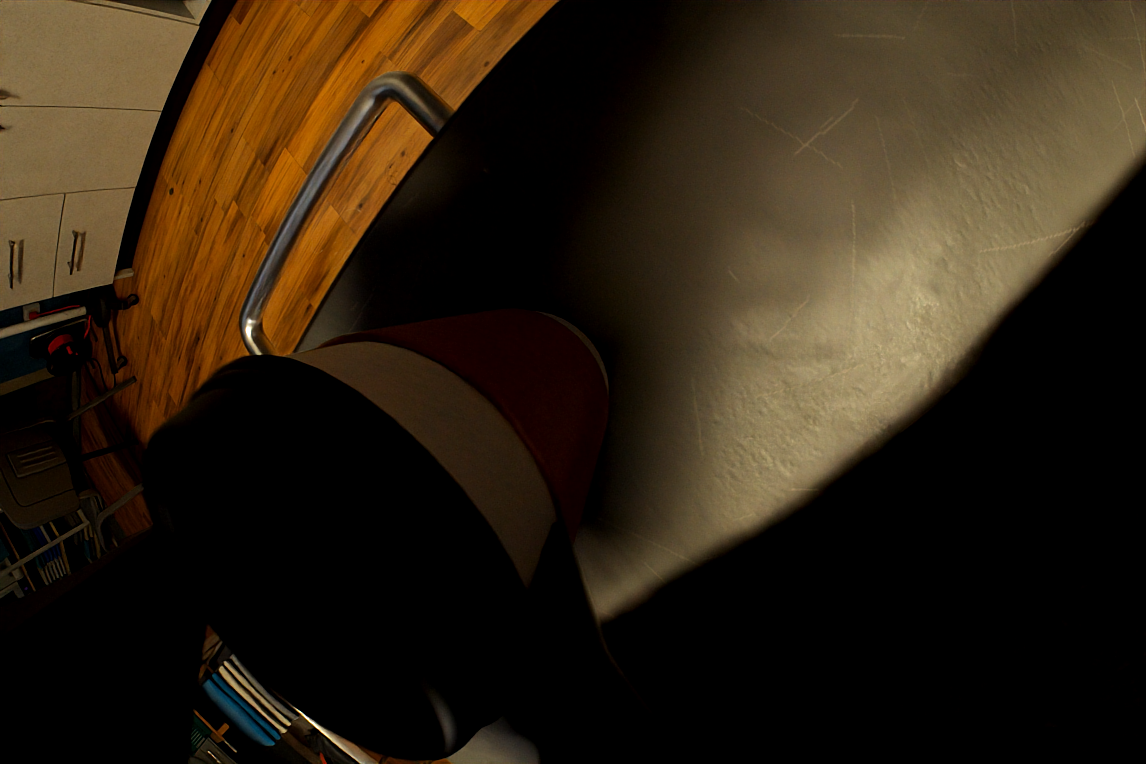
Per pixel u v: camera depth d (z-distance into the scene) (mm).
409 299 151
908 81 96
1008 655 66
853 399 125
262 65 948
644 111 117
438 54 846
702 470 143
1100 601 53
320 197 165
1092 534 74
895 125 101
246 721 771
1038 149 89
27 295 886
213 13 878
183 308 1279
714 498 144
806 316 122
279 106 970
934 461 123
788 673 159
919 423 121
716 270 125
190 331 1297
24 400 1558
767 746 101
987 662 71
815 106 105
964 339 111
